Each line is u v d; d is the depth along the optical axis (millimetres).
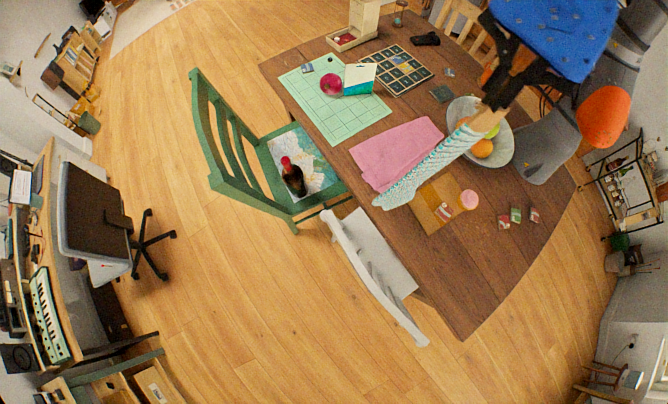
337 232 472
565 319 1076
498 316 1149
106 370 525
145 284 1195
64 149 890
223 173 448
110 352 901
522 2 99
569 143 470
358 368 1085
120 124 1616
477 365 1048
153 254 1266
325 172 961
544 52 109
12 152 551
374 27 799
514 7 106
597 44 72
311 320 1179
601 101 277
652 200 603
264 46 1837
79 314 838
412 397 1004
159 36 2051
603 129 299
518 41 127
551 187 649
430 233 602
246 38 1890
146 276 1214
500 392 948
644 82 517
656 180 610
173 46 1937
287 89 751
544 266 1234
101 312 989
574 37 84
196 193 1405
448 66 808
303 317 1184
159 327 1107
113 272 794
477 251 587
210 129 544
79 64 1484
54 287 480
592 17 63
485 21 140
